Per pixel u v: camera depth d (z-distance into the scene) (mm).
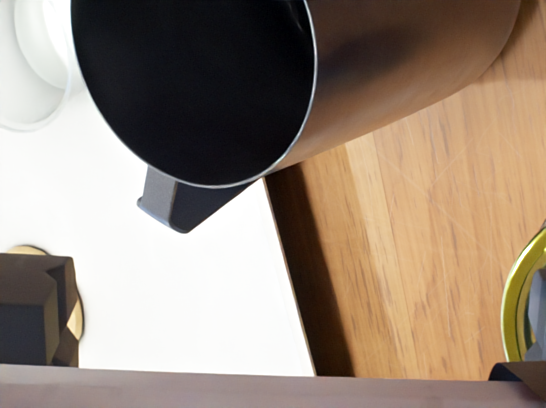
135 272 545
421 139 454
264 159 383
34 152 555
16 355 132
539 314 140
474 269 459
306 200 490
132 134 377
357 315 494
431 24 364
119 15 388
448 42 375
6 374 95
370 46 345
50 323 134
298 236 497
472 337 469
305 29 455
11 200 573
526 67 423
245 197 500
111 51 385
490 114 436
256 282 510
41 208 564
